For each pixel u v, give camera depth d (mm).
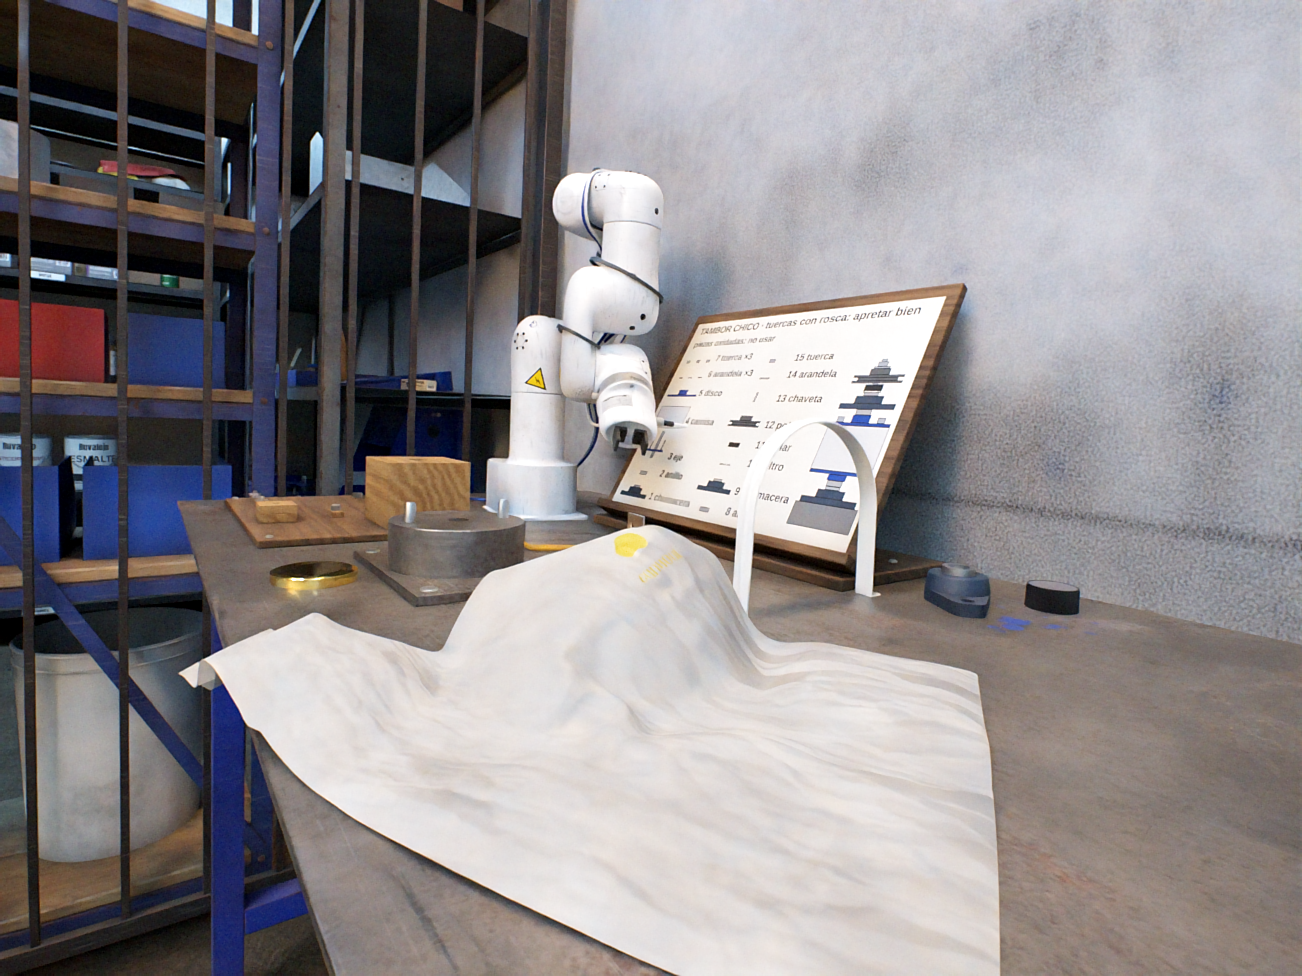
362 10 1230
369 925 205
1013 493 738
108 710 1197
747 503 551
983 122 762
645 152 1274
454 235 1737
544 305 1477
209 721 1172
